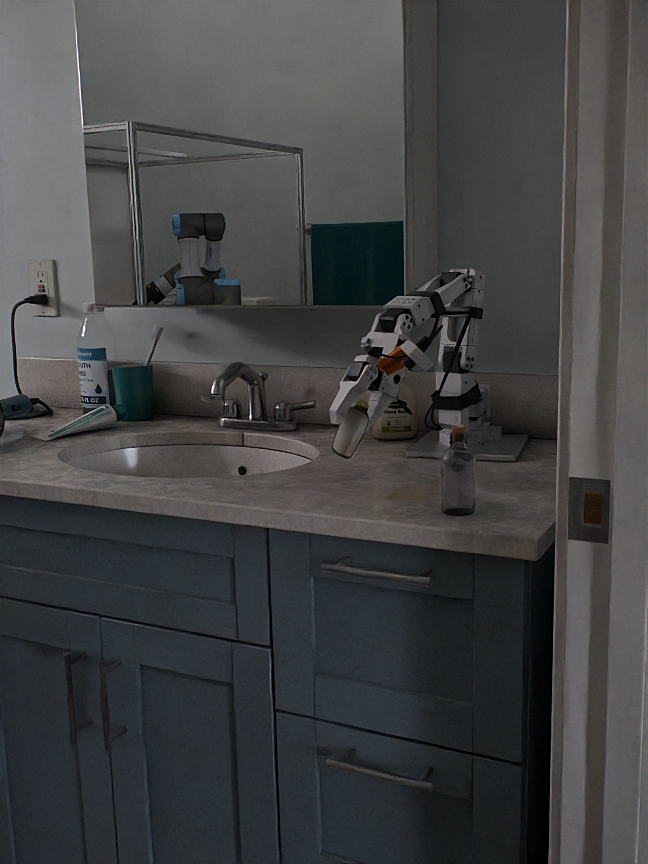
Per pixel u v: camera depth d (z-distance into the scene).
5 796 1.481
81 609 1.334
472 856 1.128
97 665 1.339
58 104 1.836
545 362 1.497
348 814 1.199
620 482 0.851
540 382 1.484
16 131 1.895
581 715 0.919
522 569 1.025
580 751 0.927
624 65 0.797
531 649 1.066
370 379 1.260
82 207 1.855
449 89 1.487
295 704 1.196
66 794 1.428
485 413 1.486
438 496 1.175
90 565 1.322
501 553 1.015
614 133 0.810
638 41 0.778
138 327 1.846
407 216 1.425
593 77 0.809
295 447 1.552
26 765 1.457
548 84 1.419
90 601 1.324
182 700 1.289
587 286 0.843
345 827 1.205
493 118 1.465
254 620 1.201
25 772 1.461
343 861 1.207
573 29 0.815
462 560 1.055
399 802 1.161
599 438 0.863
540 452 1.407
